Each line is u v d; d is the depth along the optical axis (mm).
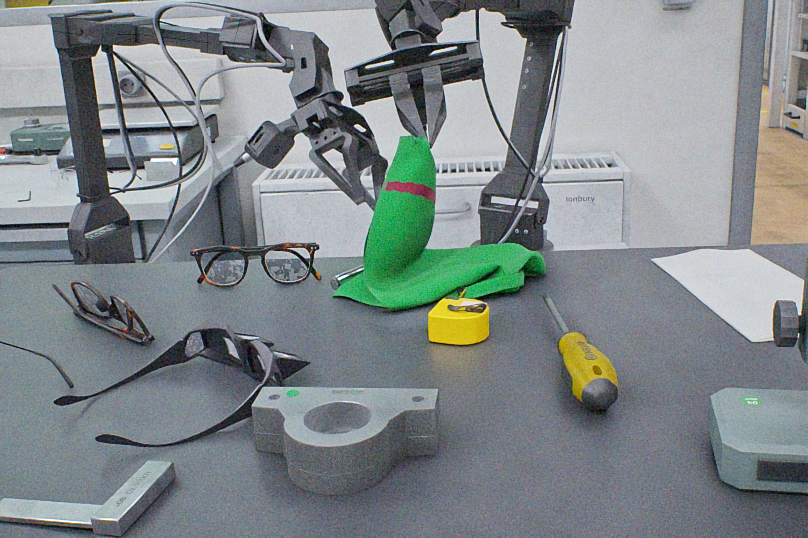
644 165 2366
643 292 923
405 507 581
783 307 576
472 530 554
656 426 663
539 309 893
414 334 849
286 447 614
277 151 1094
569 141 2358
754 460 567
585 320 861
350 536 554
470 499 586
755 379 726
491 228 1348
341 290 955
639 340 810
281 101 2369
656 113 2322
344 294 946
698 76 2287
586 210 2153
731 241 2396
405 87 957
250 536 560
